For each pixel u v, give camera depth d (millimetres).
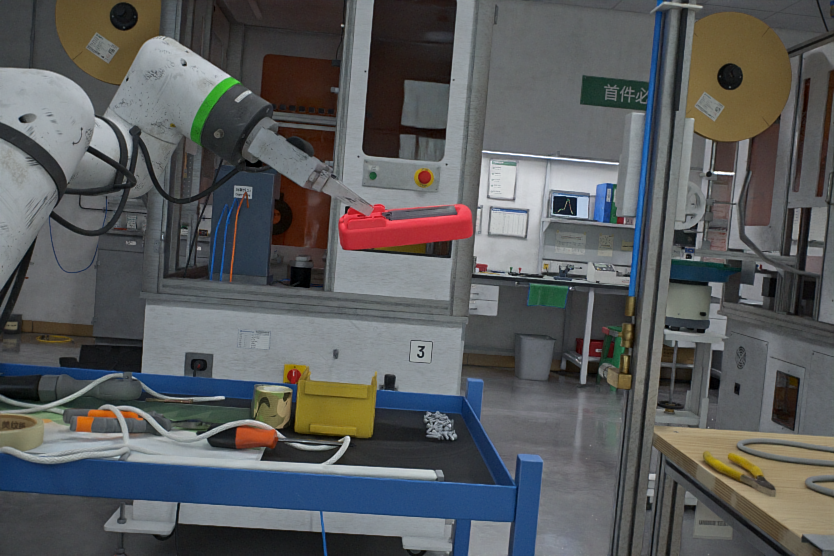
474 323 6949
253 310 2519
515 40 6827
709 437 1334
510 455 4184
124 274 6406
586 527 3211
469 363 6958
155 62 1103
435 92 2505
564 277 6331
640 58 6904
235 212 2803
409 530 2593
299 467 926
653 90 1247
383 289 2523
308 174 1088
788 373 3175
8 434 926
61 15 3023
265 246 2817
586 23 6857
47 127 676
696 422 3577
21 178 650
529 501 885
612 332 1280
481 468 1042
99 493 854
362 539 2899
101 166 1051
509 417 5065
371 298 2521
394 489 874
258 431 1017
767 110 3219
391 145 2506
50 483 850
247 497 864
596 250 6945
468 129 2509
